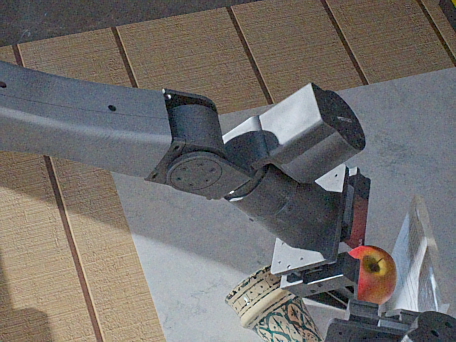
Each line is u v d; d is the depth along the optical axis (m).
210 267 1.255
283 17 1.500
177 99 0.902
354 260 0.993
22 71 0.835
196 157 0.873
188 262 1.256
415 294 1.127
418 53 1.480
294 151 0.911
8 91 0.814
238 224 1.293
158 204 1.301
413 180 1.351
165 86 1.410
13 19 1.396
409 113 1.415
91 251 1.256
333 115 0.911
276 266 1.009
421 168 1.363
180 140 0.865
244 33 1.476
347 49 1.474
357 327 0.889
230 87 1.418
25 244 1.254
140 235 1.273
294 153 0.913
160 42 1.455
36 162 1.324
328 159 0.916
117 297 1.223
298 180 0.937
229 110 1.395
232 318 1.218
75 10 1.418
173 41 1.458
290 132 0.903
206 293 1.234
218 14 1.494
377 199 1.330
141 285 1.235
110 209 1.292
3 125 0.806
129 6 1.443
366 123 1.399
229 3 1.499
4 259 1.241
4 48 1.427
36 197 1.294
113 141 0.846
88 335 1.193
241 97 1.410
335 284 0.991
